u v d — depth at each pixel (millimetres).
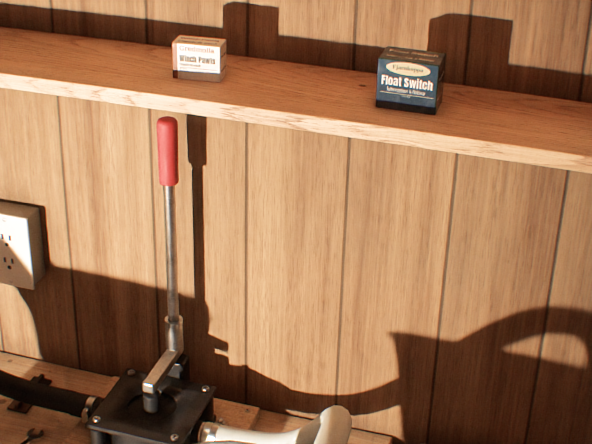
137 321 1658
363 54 1358
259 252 1536
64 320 1701
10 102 1548
